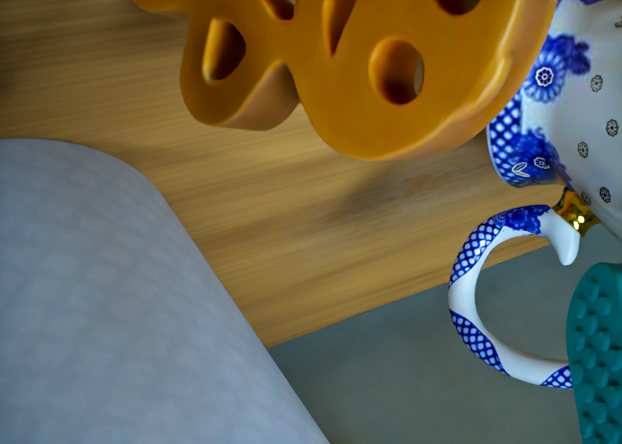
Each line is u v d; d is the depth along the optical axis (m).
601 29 0.231
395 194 0.335
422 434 0.382
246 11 0.164
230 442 0.176
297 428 0.198
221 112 0.169
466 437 0.386
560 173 0.254
